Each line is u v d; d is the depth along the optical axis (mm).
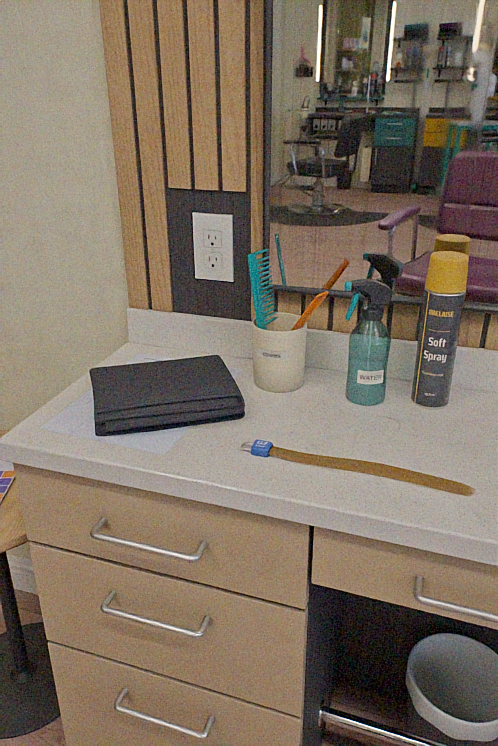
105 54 1016
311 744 1113
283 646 906
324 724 1331
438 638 1250
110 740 1155
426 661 1261
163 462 847
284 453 851
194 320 1156
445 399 974
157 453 866
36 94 1112
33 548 1000
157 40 986
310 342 1098
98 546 948
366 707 1396
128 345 1214
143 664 1031
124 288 1220
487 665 1228
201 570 897
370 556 787
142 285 1173
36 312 1316
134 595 967
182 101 1006
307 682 961
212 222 1078
